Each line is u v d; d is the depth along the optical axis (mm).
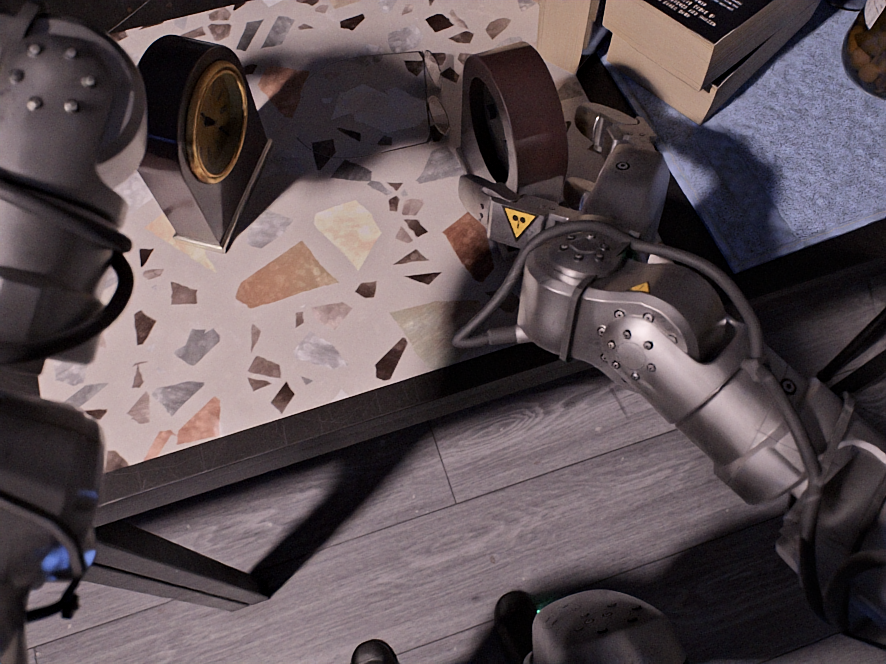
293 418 546
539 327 379
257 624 1177
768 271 597
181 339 570
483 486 1266
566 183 559
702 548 1226
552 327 374
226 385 555
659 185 430
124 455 533
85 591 1197
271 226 611
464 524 1241
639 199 415
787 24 641
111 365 561
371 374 558
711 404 338
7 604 224
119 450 535
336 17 704
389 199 621
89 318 259
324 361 563
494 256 600
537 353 567
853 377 1261
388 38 693
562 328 371
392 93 667
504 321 576
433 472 1276
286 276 592
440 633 1173
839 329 1386
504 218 449
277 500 1256
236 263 597
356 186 627
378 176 631
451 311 580
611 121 496
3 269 237
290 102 663
